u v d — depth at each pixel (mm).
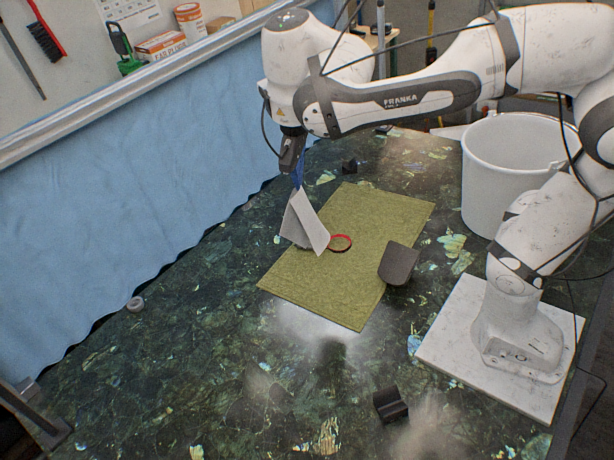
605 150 537
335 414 991
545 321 967
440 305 1173
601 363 1826
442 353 1048
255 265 1385
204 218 1530
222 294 1312
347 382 1045
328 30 645
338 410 997
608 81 543
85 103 1016
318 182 1674
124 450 997
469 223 1358
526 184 1135
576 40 511
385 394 975
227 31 1296
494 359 1010
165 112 1257
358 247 1375
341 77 601
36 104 1689
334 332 1156
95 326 2257
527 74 546
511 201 1187
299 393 1041
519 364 989
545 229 729
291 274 1328
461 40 562
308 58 652
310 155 1827
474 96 561
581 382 970
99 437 1028
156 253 1407
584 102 564
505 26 535
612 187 634
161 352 1185
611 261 1206
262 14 1366
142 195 1274
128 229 1273
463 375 999
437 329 1099
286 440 963
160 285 1377
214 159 1459
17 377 1130
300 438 962
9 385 1078
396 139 1827
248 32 1331
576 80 544
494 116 1320
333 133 624
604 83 545
